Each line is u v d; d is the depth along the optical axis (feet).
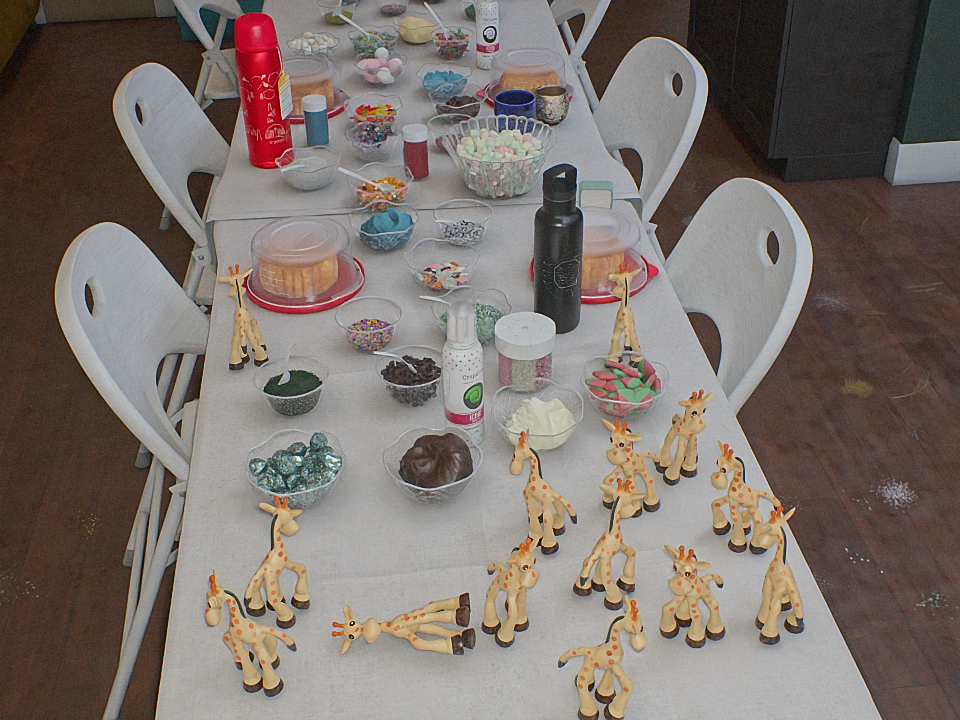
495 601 4.493
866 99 12.345
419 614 4.264
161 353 6.634
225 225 7.063
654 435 5.312
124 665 6.641
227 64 11.269
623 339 5.960
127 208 12.614
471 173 7.087
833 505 8.500
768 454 8.990
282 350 5.941
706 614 4.417
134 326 6.533
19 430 9.430
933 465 8.844
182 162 8.582
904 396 9.563
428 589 4.552
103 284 6.355
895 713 6.982
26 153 13.840
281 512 4.269
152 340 6.654
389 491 5.032
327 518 4.899
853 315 10.579
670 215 12.230
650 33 16.808
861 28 11.892
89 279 6.247
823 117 12.408
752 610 4.428
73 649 7.523
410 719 4.047
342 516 4.907
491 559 4.681
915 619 7.586
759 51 12.666
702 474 5.082
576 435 5.323
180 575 4.642
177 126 8.708
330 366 5.815
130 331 6.467
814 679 4.154
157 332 6.736
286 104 7.554
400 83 8.894
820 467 8.851
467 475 4.909
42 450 9.212
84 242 6.272
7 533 8.433
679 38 16.613
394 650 4.303
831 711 4.039
